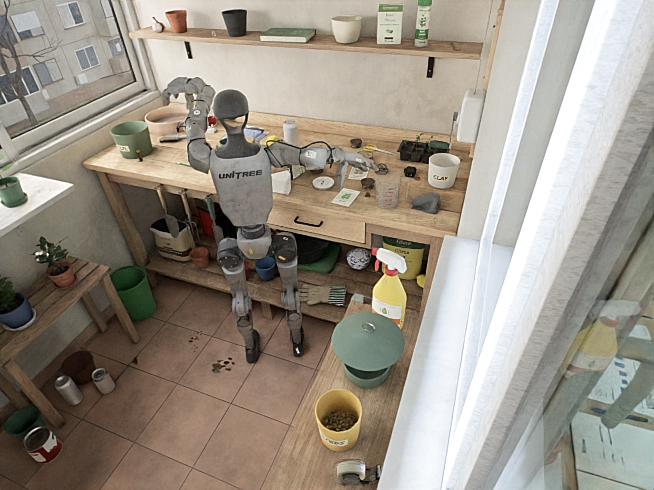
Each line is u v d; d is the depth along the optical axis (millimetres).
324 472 879
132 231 2261
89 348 2186
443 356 1028
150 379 2026
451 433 839
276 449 1740
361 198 1640
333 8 1774
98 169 1959
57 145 1872
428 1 1536
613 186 281
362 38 1768
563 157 339
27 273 1845
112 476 1681
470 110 1219
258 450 1740
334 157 1453
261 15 1905
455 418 857
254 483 1640
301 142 2053
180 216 2755
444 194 1640
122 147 1939
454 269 1269
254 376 2017
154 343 2196
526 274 419
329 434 857
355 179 1755
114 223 2247
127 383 2014
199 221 2695
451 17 1635
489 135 1154
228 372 2040
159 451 1752
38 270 1891
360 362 936
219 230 1933
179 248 2364
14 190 1490
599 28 290
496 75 1058
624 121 256
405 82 1850
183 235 2324
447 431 882
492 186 1240
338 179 1516
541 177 402
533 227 388
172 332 2249
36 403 1715
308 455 907
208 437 1791
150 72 2310
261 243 1627
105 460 1732
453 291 1198
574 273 331
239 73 2126
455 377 982
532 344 392
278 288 2233
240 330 1967
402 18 1700
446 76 1772
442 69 1761
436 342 1062
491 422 491
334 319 2051
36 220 1835
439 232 1470
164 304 2413
